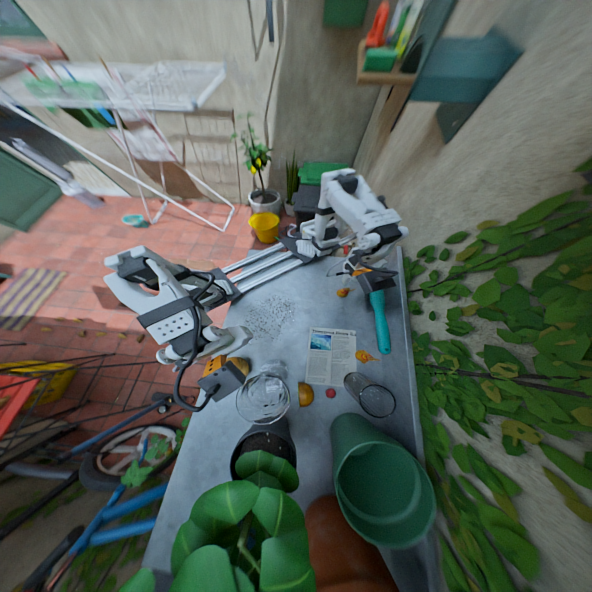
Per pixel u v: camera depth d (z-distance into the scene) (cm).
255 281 43.9
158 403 93.2
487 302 19.8
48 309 127.0
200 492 29.3
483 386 18.7
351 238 49.4
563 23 17.7
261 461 18.6
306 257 46.1
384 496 23.9
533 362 15.3
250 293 44.7
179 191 163.6
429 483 21.2
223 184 149.6
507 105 21.8
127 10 68.0
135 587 10.3
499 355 17.9
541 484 14.0
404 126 50.0
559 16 18.1
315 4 62.6
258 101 91.4
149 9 67.3
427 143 37.4
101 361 103.3
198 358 19.1
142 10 67.6
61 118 110.3
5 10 229.1
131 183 160.0
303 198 100.5
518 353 16.7
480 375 19.2
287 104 91.4
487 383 18.5
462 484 19.2
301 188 105.2
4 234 152.8
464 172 26.6
